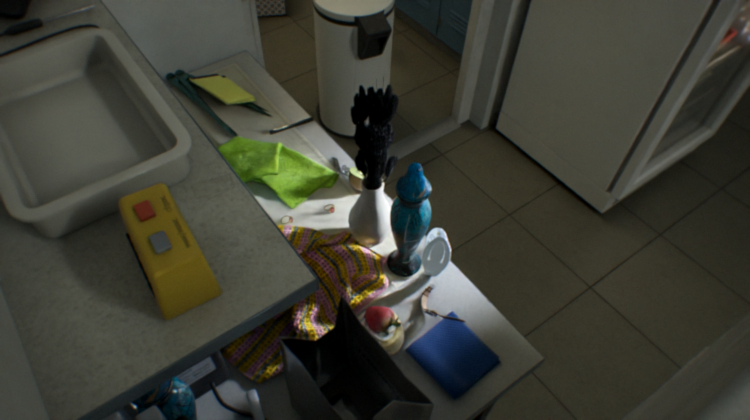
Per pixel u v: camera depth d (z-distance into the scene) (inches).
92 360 15.06
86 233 17.66
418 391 25.01
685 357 70.66
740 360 9.26
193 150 19.97
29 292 16.33
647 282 77.44
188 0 48.52
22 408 12.60
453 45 104.46
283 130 47.15
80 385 14.63
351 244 38.01
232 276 16.73
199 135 20.45
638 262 79.48
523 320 73.62
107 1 44.51
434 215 84.37
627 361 70.24
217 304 16.14
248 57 53.49
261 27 114.20
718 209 85.65
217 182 19.04
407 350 34.72
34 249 17.27
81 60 22.03
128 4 45.66
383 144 32.81
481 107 93.24
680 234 82.63
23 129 20.32
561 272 78.31
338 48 80.62
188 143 17.98
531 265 78.98
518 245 81.10
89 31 21.69
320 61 85.45
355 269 36.31
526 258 79.70
